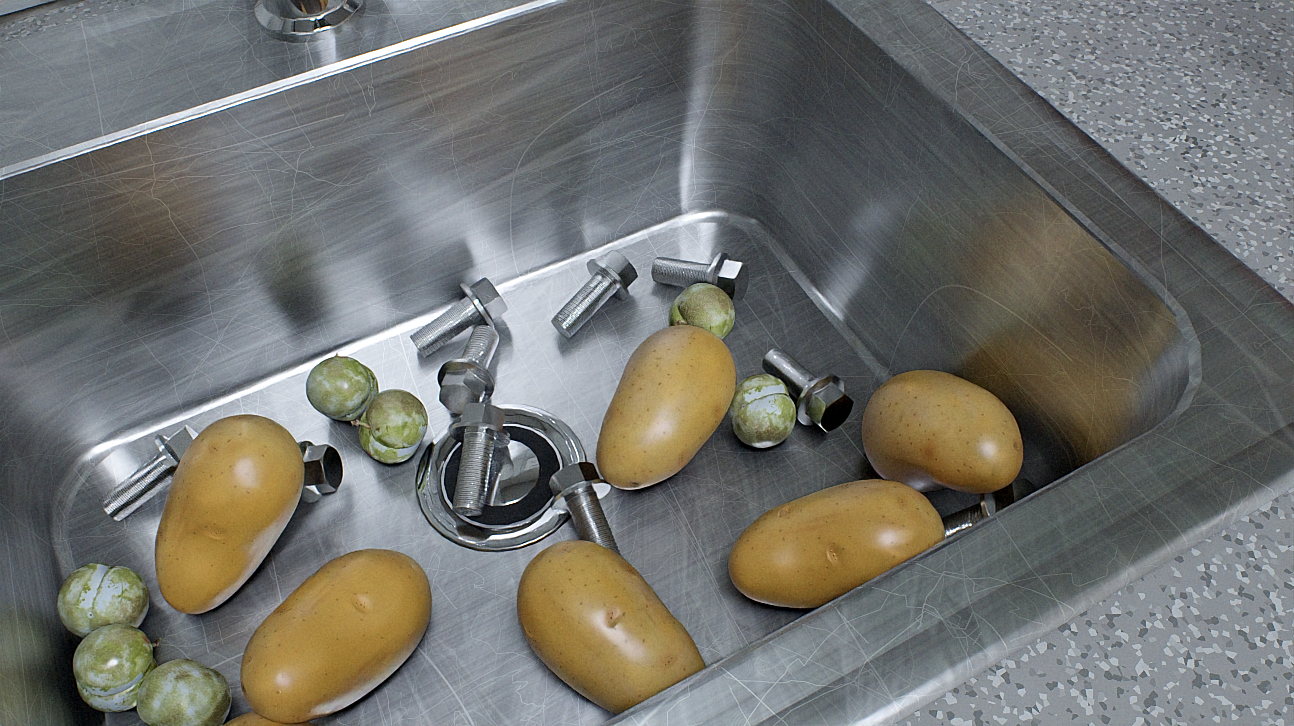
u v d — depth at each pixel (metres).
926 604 0.308
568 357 0.585
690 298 0.562
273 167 0.492
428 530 0.519
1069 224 0.413
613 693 0.428
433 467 0.540
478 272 0.602
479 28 0.495
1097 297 0.413
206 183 0.481
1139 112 0.449
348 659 0.418
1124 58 0.473
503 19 0.499
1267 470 0.333
